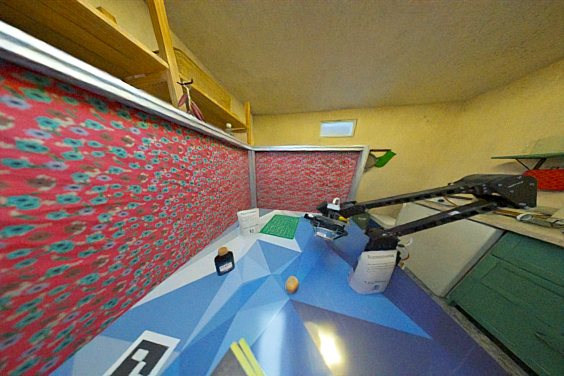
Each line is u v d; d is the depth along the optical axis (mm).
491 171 986
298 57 787
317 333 263
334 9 548
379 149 1489
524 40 653
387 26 606
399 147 1452
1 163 156
